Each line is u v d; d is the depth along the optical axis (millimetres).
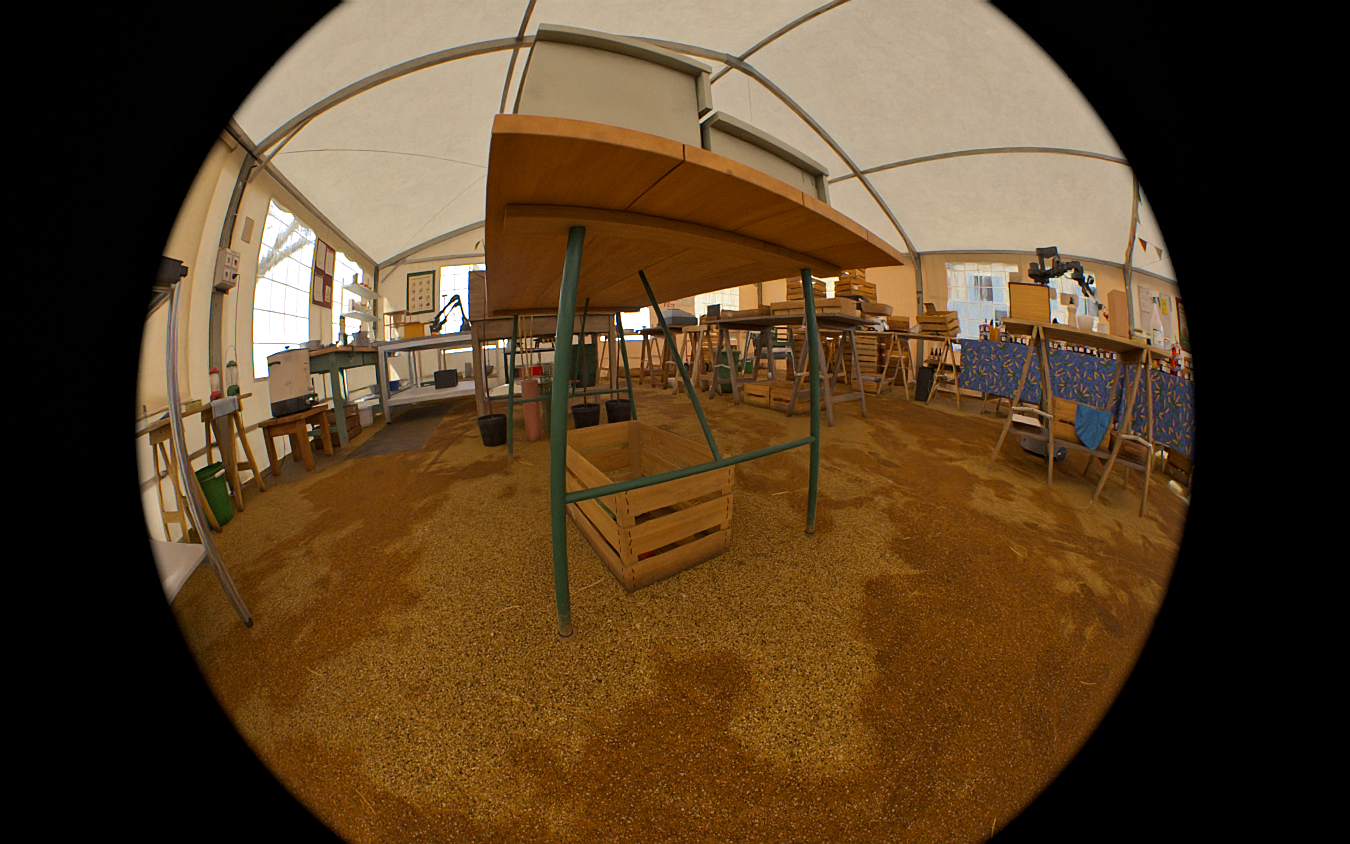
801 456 1546
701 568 768
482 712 334
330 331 2328
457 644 468
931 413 2451
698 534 917
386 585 575
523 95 213
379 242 2991
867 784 186
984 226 2493
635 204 399
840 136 2495
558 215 379
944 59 737
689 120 311
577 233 419
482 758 248
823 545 815
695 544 759
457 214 3642
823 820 152
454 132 1831
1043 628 267
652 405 2997
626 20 1133
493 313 1344
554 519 487
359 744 161
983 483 1005
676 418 2448
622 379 5442
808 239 519
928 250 3790
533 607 613
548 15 874
